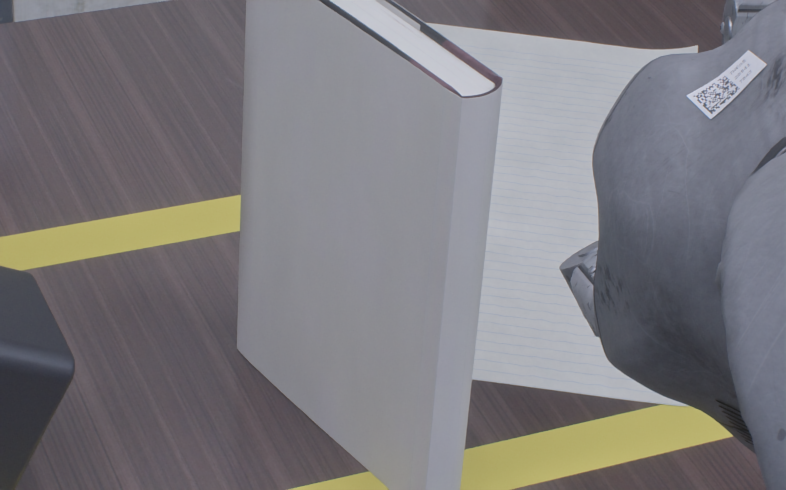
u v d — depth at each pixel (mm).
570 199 1160
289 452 972
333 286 939
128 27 1293
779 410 242
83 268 1082
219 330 1045
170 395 1001
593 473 972
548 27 1325
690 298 372
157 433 977
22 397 863
